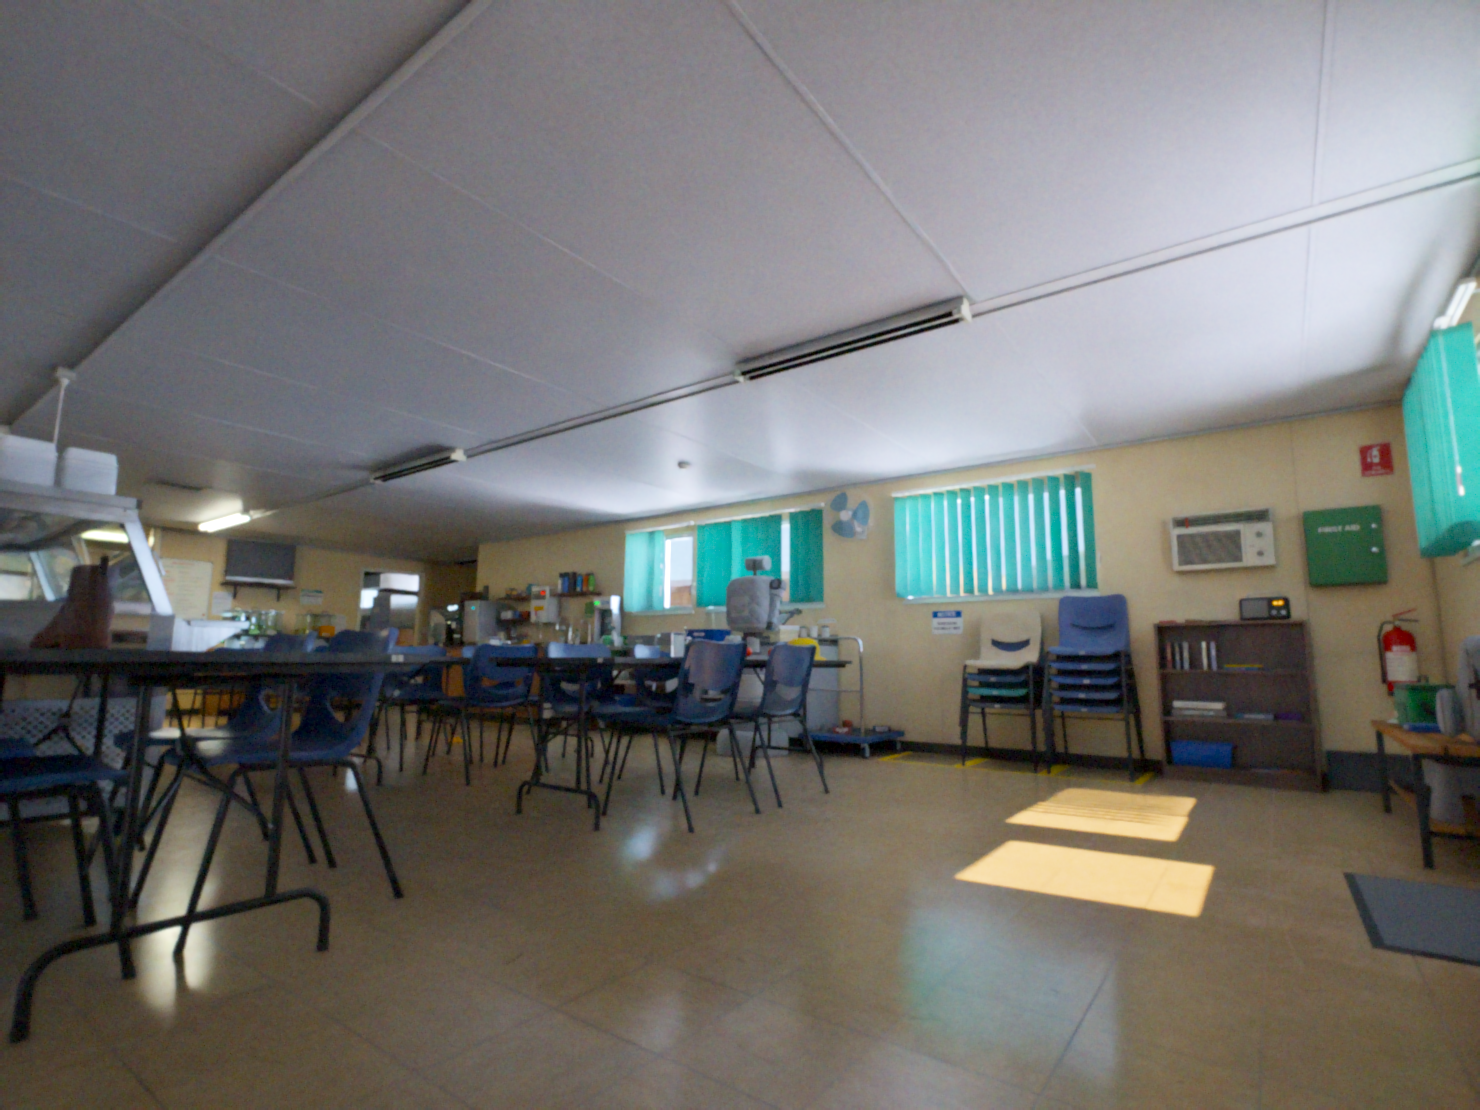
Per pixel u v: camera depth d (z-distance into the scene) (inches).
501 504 294.59
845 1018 58.08
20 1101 46.41
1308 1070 51.13
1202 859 106.49
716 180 95.17
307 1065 50.77
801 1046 53.80
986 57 75.49
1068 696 187.20
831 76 78.09
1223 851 111.16
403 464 232.93
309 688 214.39
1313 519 174.10
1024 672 207.61
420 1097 47.17
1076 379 160.57
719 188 96.78
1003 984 64.46
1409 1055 53.21
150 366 157.44
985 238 107.62
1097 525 208.14
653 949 71.67
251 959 68.54
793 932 76.47
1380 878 96.86
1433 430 123.26
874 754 225.43
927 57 75.54
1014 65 76.47
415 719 342.79
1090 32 72.40
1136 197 97.91
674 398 174.17
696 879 94.78
